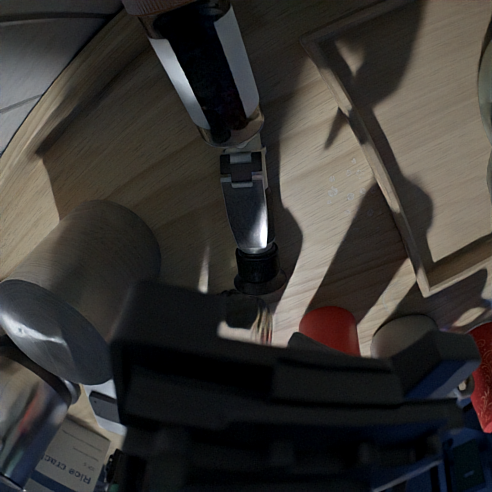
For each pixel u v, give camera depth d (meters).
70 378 0.228
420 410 0.057
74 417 0.541
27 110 0.175
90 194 0.272
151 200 0.268
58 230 0.233
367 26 0.172
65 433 0.526
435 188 0.222
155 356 0.061
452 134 0.198
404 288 0.279
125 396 0.074
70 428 0.541
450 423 0.062
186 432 0.055
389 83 0.190
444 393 0.083
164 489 0.079
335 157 0.229
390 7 0.148
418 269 0.238
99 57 0.155
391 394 0.061
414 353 0.083
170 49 0.128
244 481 0.063
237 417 0.052
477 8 0.142
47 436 0.367
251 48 0.197
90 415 0.515
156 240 0.286
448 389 0.081
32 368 0.393
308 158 0.233
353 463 0.057
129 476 0.079
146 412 0.055
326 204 0.249
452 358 0.072
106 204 0.265
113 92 0.223
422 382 0.077
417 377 0.078
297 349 0.065
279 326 0.321
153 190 0.263
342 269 0.278
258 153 0.204
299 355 0.064
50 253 0.205
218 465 0.056
